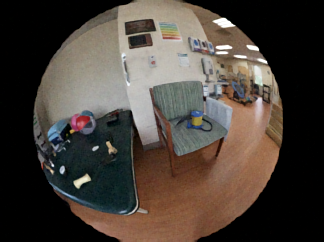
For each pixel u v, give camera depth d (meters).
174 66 0.947
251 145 0.832
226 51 3.200
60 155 0.585
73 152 0.661
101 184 0.381
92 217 0.275
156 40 0.746
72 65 0.938
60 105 1.202
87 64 1.110
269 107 1.520
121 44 0.682
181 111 0.989
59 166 0.414
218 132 0.706
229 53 3.361
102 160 0.534
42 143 0.502
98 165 0.525
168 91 0.887
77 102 1.383
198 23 0.588
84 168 0.482
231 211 0.234
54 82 0.831
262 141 0.728
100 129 1.041
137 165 1.119
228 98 2.849
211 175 0.772
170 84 0.882
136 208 0.302
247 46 0.975
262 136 0.807
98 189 0.341
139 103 1.059
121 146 0.700
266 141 0.652
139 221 0.409
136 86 0.968
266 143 0.623
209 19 0.643
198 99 0.980
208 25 1.026
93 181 0.390
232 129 1.328
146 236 0.216
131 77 0.910
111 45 1.084
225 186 0.566
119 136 0.838
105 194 0.319
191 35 0.740
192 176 0.844
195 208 0.480
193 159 1.055
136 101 1.042
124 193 0.345
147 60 0.859
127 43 0.696
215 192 0.562
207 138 0.684
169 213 0.493
